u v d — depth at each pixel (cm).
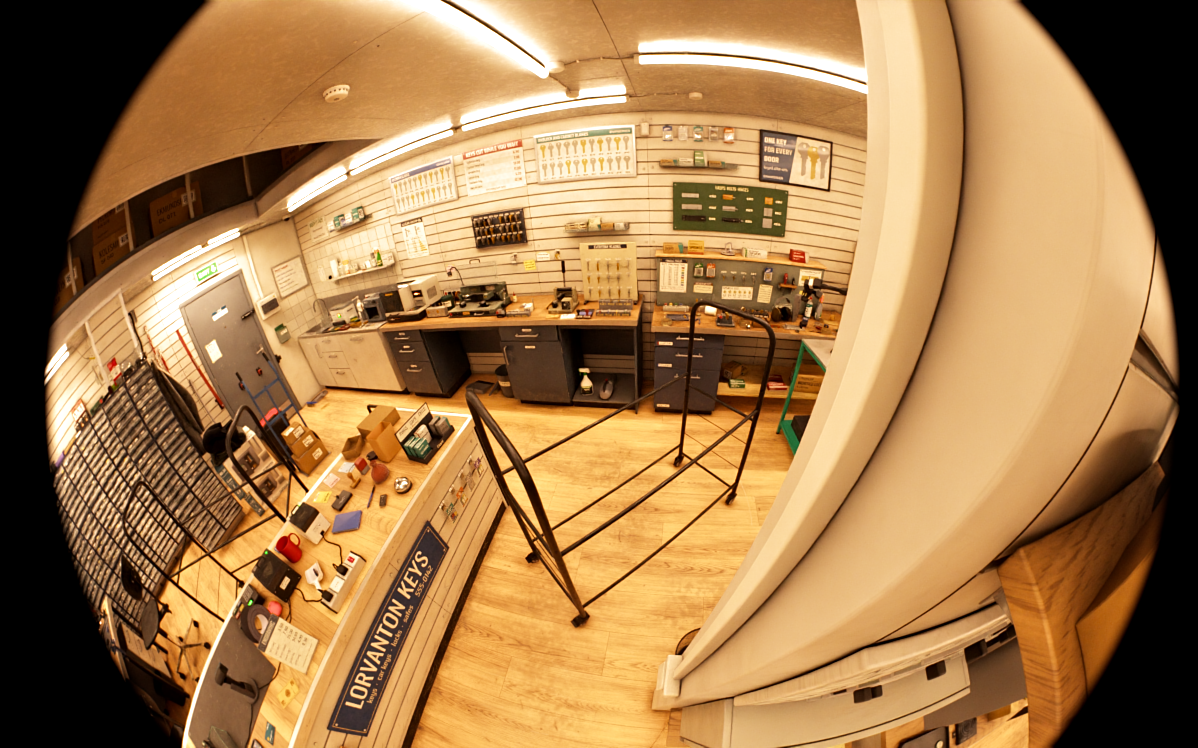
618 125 198.5
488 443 121.8
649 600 155.3
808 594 12.1
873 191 8.2
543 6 48.5
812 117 149.2
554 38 70.3
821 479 10.3
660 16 57.3
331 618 70.7
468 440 165.1
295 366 311.1
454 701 105.1
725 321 227.5
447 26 47.6
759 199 213.9
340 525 102.8
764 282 236.5
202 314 164.7
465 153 221.5
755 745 25.0
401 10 31.9
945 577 6.4
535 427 279.4
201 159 33.9
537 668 125.0
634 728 99.0
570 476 232.8
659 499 211.9
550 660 128.9
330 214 261.0
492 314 260.0
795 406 281.5
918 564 5.9
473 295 273.1
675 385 262.0
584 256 245.1
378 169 223.1
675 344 240.9
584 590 162.0
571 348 284.0
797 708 28.2
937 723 23.3
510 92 122.2
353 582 83.8
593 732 97.8
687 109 179.7
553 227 256.8
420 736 84.6
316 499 113.6
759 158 196.3
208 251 154.4
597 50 83.9
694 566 169.9
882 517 8.1
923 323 6.3
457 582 147.5
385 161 202.0
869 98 6.4
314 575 82.4
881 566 7.5
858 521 9.5
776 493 205.9
